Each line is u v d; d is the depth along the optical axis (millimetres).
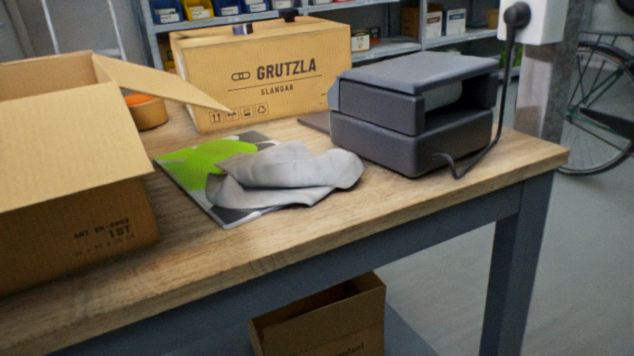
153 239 528
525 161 661
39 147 376
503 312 806
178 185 674
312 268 554
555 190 2300
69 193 350
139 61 3054
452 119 639
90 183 359
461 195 611
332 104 718
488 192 636
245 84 869
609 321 1491
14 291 470
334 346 1050
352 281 1222
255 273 498
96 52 2609
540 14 642
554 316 1528
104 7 2839
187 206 612
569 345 1413
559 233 1960
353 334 1060
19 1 2632
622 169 2453
